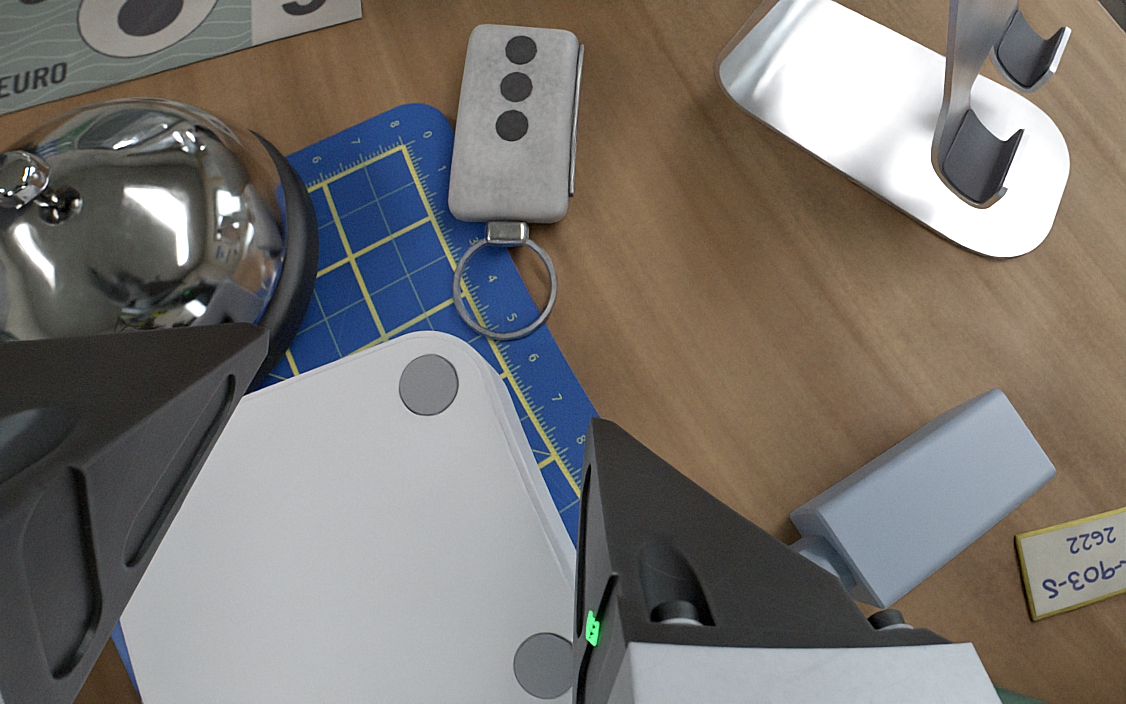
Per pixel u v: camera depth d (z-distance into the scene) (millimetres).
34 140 79
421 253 152
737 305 193
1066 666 184
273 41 150
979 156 215
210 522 82
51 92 107
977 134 217
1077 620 193
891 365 207
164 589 73
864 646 72
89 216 79
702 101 216
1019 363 227
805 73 237
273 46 149
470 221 158
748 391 184
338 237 141
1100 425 229
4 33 103
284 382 102
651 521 82
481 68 165
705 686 55
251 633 78
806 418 188
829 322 204
